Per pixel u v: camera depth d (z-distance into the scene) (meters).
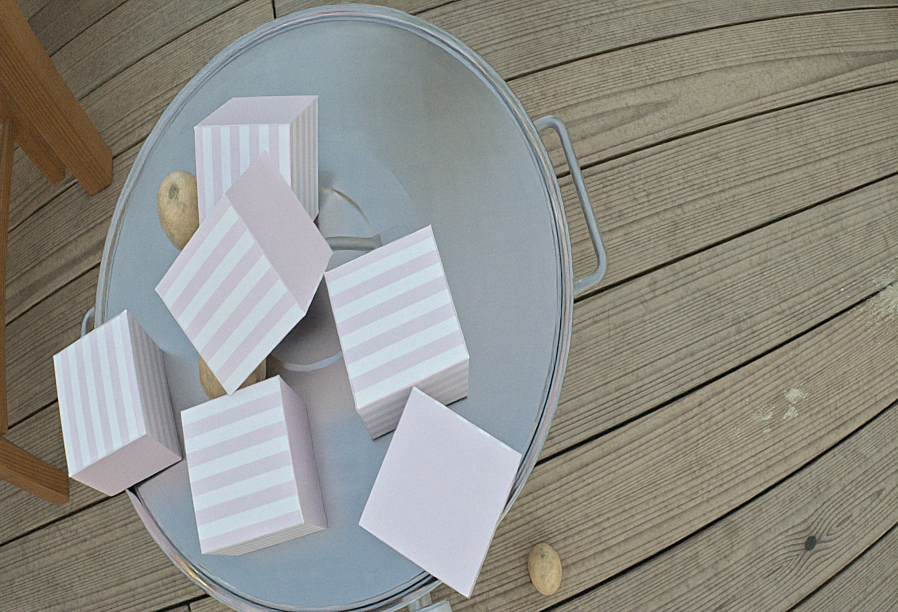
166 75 0.927
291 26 0.480
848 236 0.918
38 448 0.797
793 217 0.917
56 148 0.743
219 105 0.464
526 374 0.431
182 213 0.393
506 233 0.450
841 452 0.847
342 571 0.402
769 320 0.881
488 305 0.439
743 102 0.954
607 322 0.870
